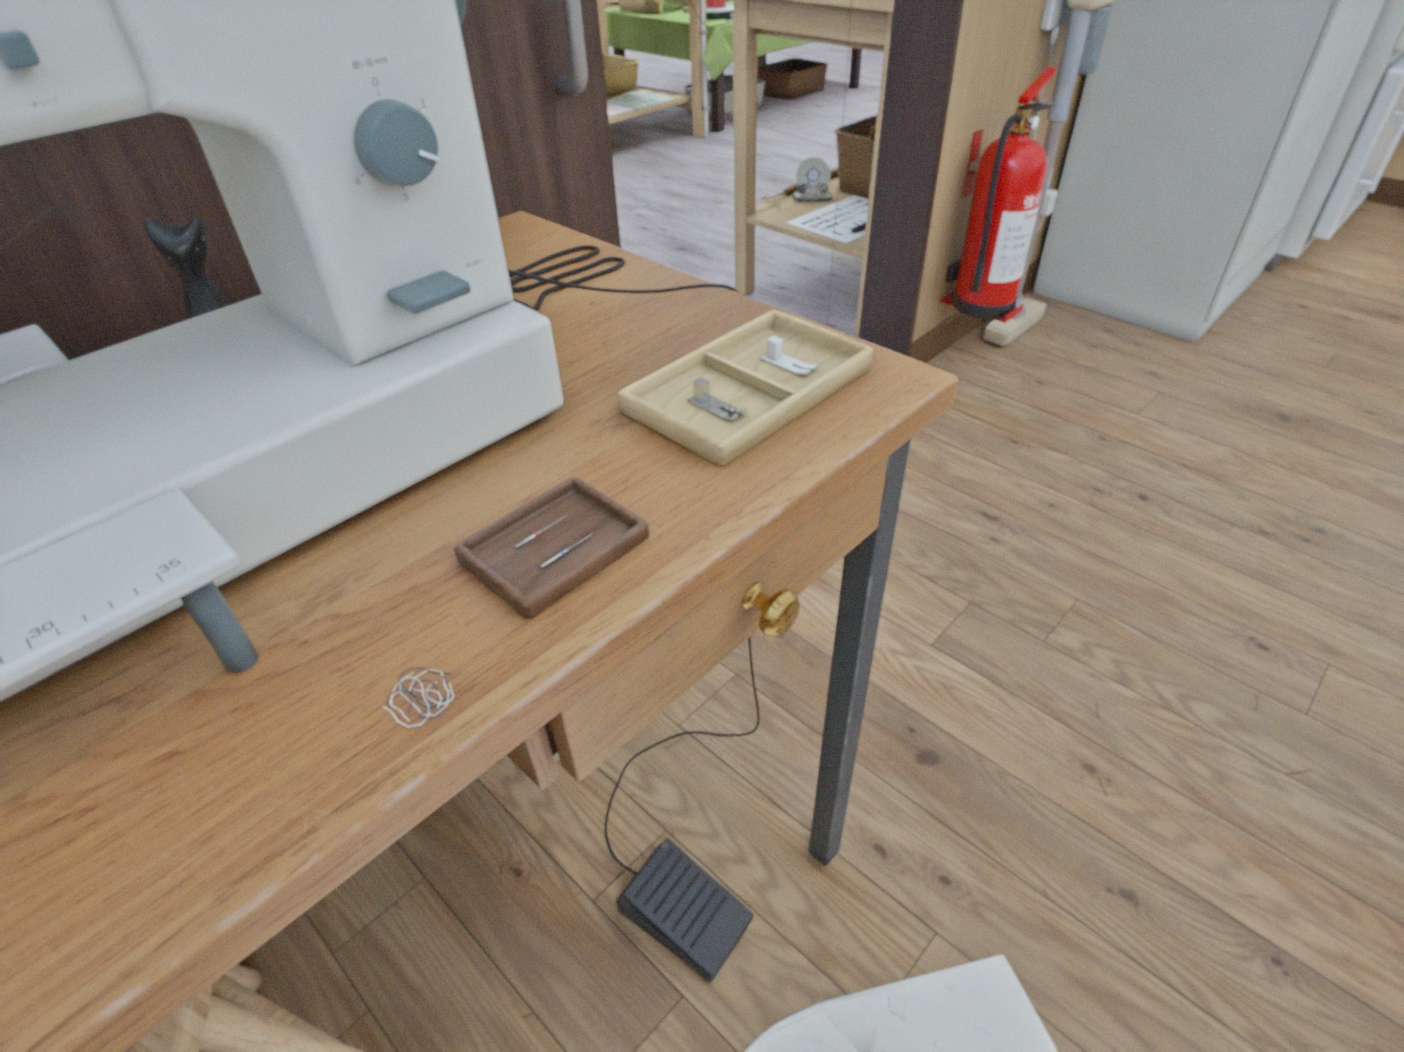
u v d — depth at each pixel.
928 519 1.597
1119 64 1.921
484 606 0.424
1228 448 1.756
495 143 0.877
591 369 0.611
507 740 0.380
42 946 0.295
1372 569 1.462
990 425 1.843
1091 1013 0.922
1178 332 2.136
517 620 0.416
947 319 2.054
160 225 0.564
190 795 0.342
